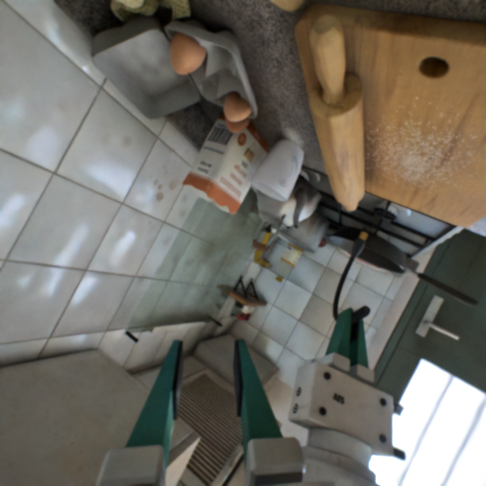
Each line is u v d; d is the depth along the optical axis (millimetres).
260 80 432
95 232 575
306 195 745
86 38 417
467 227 540
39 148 427
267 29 330
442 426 1275
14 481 367
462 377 1270
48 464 406
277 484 96
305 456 244
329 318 1466
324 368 274
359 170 418
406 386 1323
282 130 552
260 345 1543
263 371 1330
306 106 435
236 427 930
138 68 457
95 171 517
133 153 569
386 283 1418
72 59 414
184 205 780
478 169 343
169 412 128
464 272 1337
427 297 1362
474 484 1212
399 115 324
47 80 400
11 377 510
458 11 219
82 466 426
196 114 639
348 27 254
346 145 344
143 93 507
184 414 863
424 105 293
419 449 1284
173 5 346
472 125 286
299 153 580
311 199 765
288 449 108
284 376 1479
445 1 217
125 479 97
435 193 444
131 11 394
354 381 278
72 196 502
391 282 1414
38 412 472
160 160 637
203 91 495
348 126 312
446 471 1245
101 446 471
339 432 245
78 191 507
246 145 591
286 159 567
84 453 446
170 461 514
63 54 404
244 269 1394
